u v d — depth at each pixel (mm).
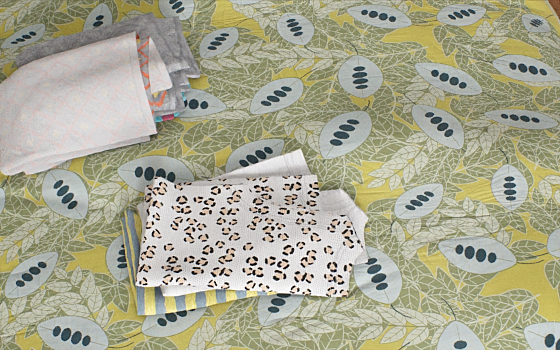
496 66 1413
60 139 1285
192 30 1461
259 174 1248
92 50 1331
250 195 1214
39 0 1520
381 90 1355
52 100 1290
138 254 1176
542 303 1121
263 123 1319
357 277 1157
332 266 1155
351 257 1164
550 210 1220
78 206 1252
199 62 1404
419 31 1440
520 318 1112
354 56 1402
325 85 1367
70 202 1257
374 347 1099
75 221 1240
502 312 1119
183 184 1231
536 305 1120
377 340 1104
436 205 1225
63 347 1129
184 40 1382
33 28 1488
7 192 1280
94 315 1149
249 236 1170
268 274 1140
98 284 1173
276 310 1137
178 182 1256
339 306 1134
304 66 1391
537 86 1389
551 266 1159
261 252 1155
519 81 1395
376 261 1170
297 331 1118
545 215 1215
